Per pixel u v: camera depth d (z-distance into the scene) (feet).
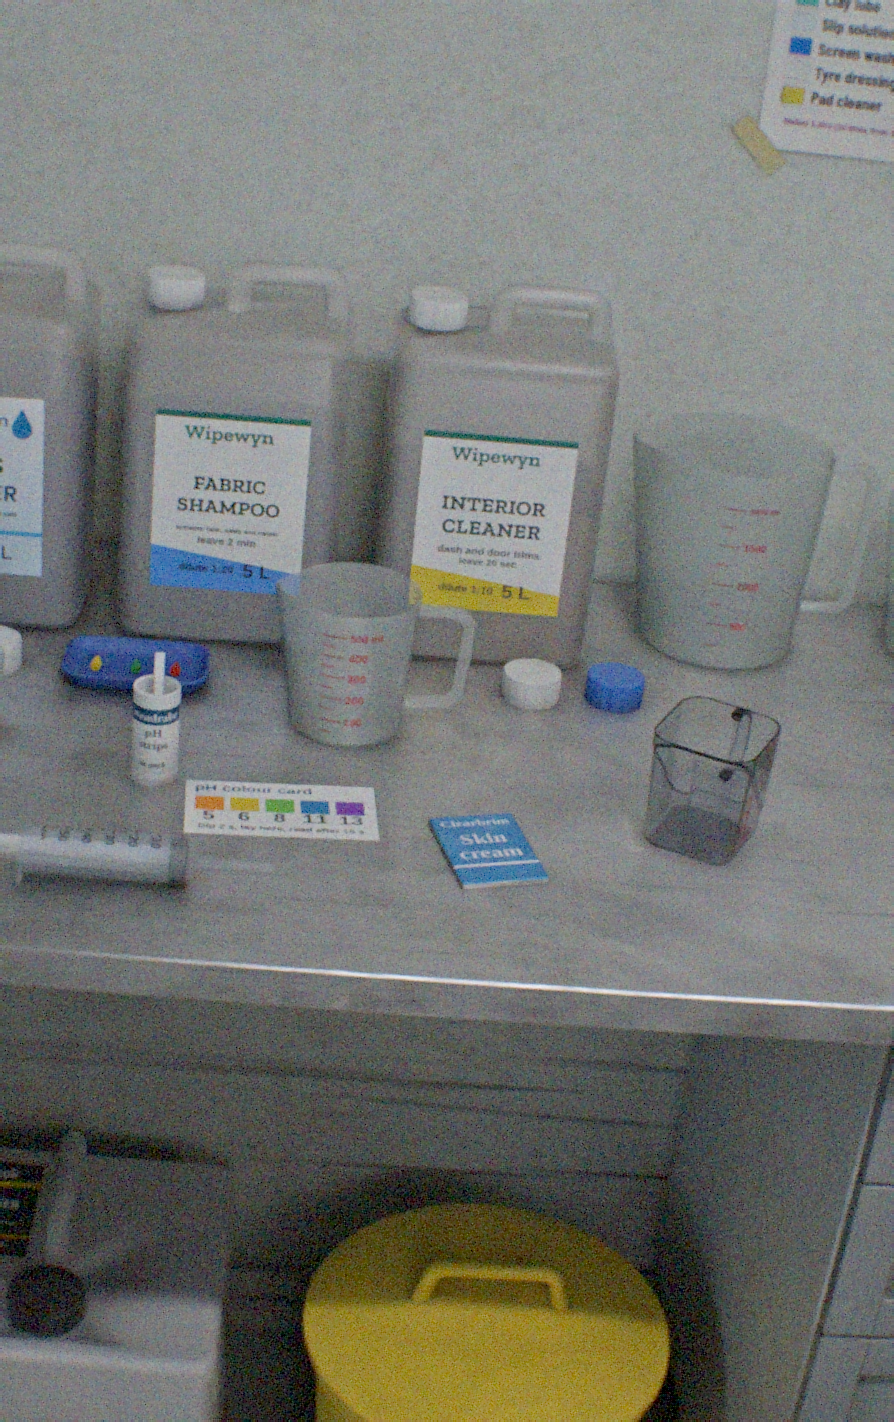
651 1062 6.882
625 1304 5.900
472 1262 5.731
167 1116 6.960
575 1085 6.920
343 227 5.609
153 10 5.332
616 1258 6.103
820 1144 5.084
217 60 5.396
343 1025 6.796
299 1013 6.773
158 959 4.226
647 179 5.558
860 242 5.641
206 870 4.529
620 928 4.481
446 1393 5.515
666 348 5.775
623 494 5.972
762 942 4.481
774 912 4.591
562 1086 6.922
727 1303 5.974
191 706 5.176
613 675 5.381
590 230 5.621
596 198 5.580
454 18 5.356
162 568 5.380
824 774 5.172
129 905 4.381
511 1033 6.820
